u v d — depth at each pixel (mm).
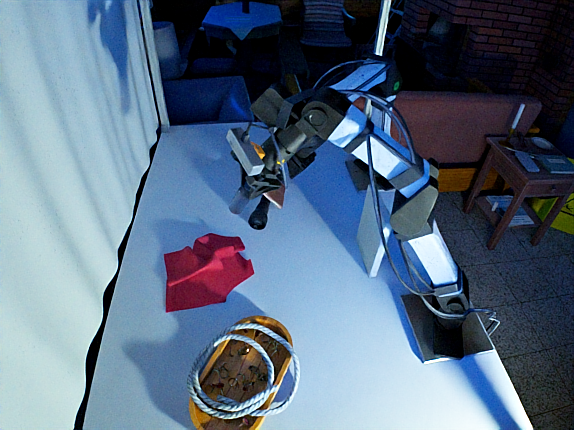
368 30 4809
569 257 2112
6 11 487
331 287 935
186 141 1474
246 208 1164
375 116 1096
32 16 566
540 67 3057
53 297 650
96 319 811
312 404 707
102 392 704
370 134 571
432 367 767
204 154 1400
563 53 2756
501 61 3086
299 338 823
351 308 887
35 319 564
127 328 826
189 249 989
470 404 699
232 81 2304
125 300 886
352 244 1053
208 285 918
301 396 720
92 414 667
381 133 597
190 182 1263
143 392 712
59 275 669
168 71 2870
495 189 2488
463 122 2041
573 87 2826
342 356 790
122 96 1086
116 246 1004
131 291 908
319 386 737
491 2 2714
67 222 732
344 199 1208
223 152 1413
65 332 681
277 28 3208
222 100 2291
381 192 1241
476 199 2285
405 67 3508
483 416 677
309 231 1090
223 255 1003
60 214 702
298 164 1015
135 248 1021
